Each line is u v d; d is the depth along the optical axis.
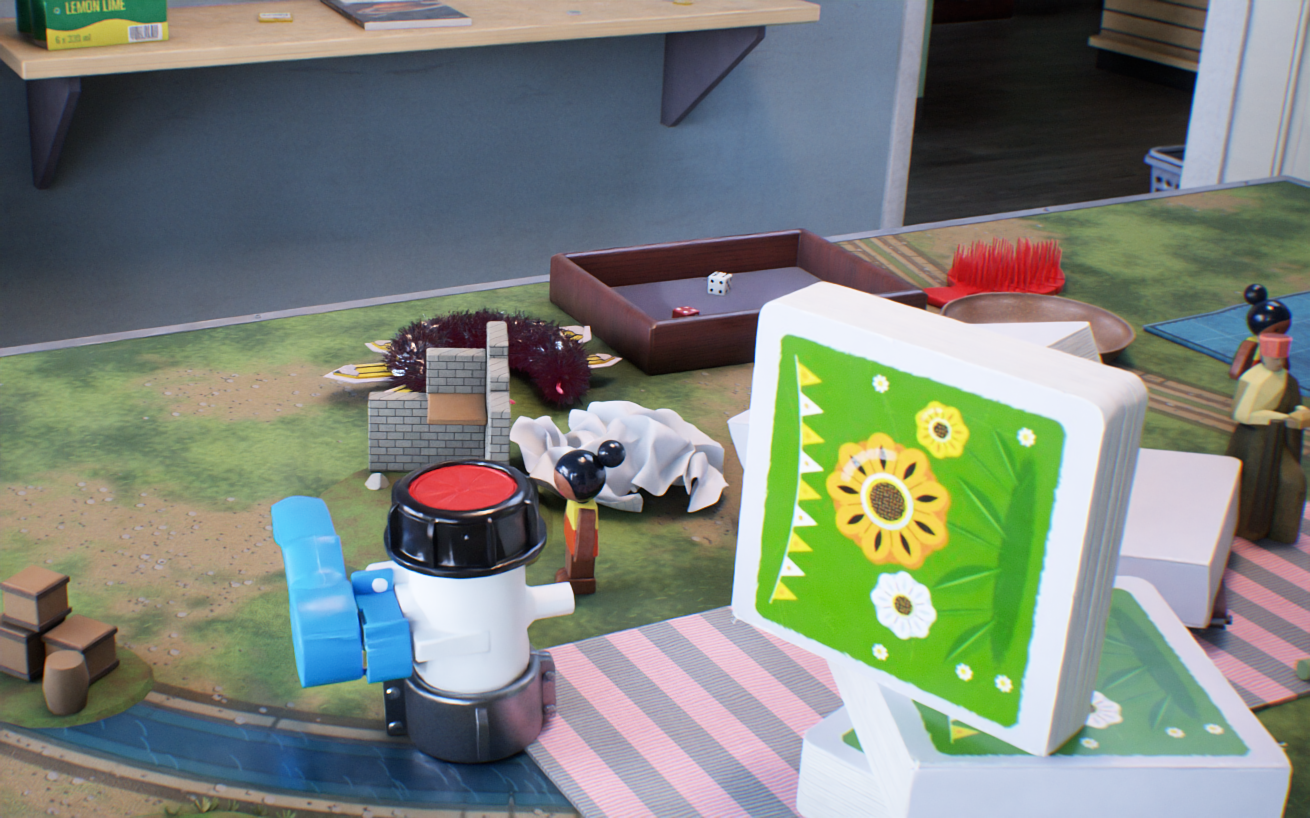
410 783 0.845
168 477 1.163
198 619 0.988
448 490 0.838
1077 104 6.449
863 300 0.772
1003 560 0.721
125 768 0.852
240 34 2.614
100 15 2.496
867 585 0.772
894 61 3.492
